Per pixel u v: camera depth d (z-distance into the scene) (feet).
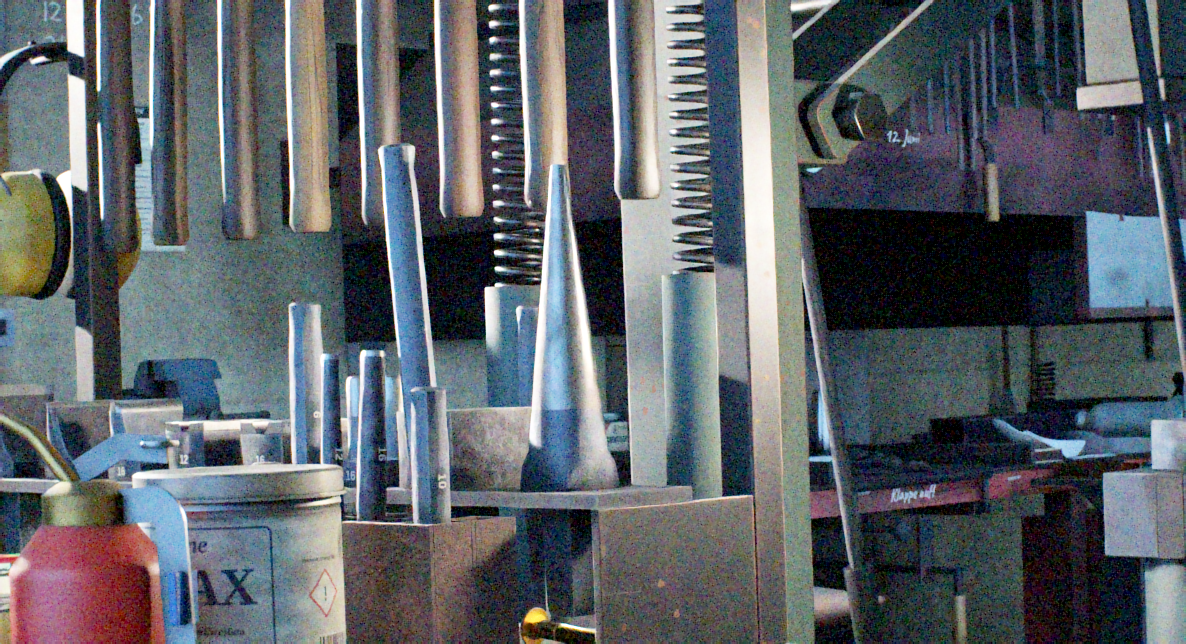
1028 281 21.041
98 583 3.540
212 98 16.631
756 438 4.505
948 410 22.075
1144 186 15.988
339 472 3.920
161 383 13.699
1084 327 23.598
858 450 15.608
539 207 4.825
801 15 6.535
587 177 14.265
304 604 3.824
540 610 4.662
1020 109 15.060
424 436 4.110
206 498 3.777
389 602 4.141
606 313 17.525
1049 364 22.807
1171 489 6.891
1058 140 15.329
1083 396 23.548
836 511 13.738
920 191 14.342
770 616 4.516
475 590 4.130
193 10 16.543
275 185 16.978
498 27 5.562
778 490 4.542
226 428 5.144
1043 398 22.854
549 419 4.384
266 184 16.925
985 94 13.899
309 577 3.834
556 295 4.404
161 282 16.297
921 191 14.349
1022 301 20.971
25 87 15.612
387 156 4.247
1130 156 15.887
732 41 4.513
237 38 5.545
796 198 5.599
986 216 14.520
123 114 5.917
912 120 13.387
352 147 15.816
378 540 4.159
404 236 4.243
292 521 3.815
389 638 4.143
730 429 4.534
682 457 5.111
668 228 5.508
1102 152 15.663
